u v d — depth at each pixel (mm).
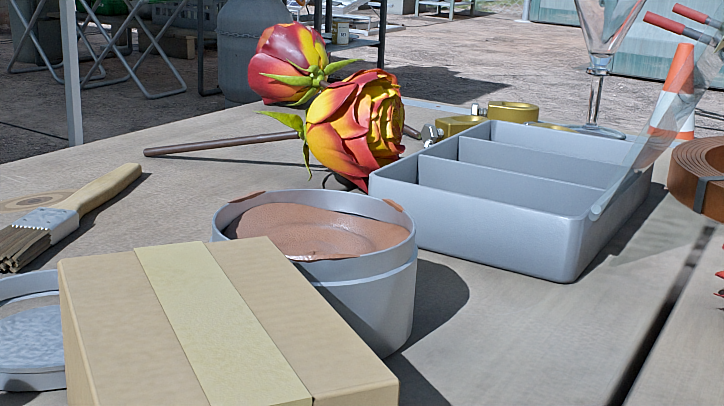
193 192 560
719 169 670
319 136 558
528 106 800
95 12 4054
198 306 245
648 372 355
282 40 802
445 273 448
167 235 481
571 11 7135
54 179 572
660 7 4446
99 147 657
